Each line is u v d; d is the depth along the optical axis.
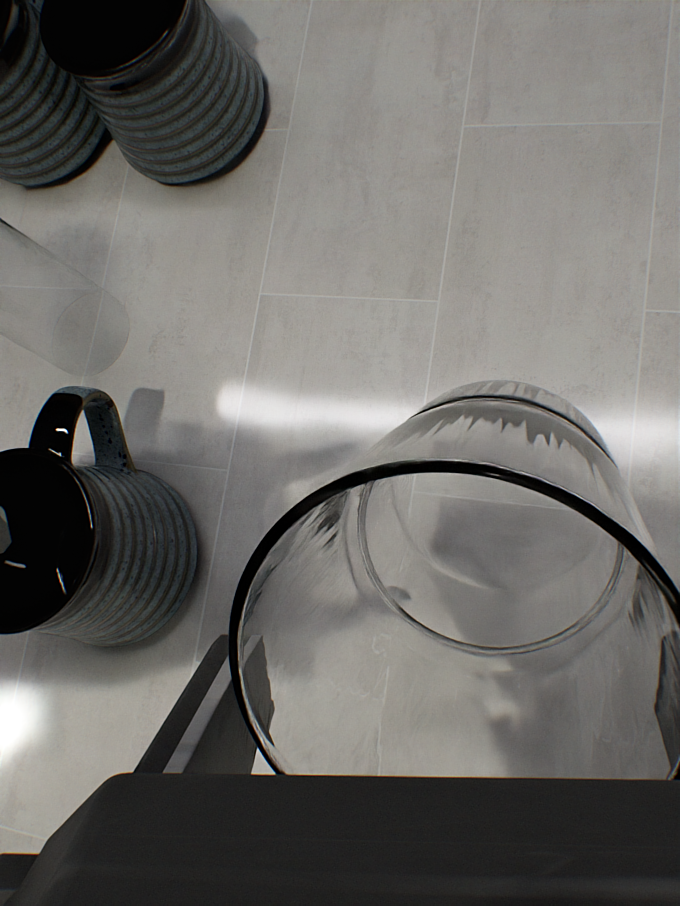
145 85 0.436
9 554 0.440
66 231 0.542
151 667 0.461
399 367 0.459
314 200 0.496
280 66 0.524
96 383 0.511
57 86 0.495
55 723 0.470
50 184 0.554
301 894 0.082
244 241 0.504
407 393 0.455
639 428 0.417
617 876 0.081
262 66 0.527
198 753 0.126
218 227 0.511
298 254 0.492
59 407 0.401
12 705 0.480
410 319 0.463
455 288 0.460
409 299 0.466
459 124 0.481
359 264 0.479
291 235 0.496
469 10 0.495
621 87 0.459
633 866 0.082
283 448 0.468
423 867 0.084
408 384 0.456
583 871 0.082
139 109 0.451
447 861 0.085
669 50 0.456
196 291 0.505
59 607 0.363
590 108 0.461
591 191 0.451
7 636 0.490
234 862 0.087
